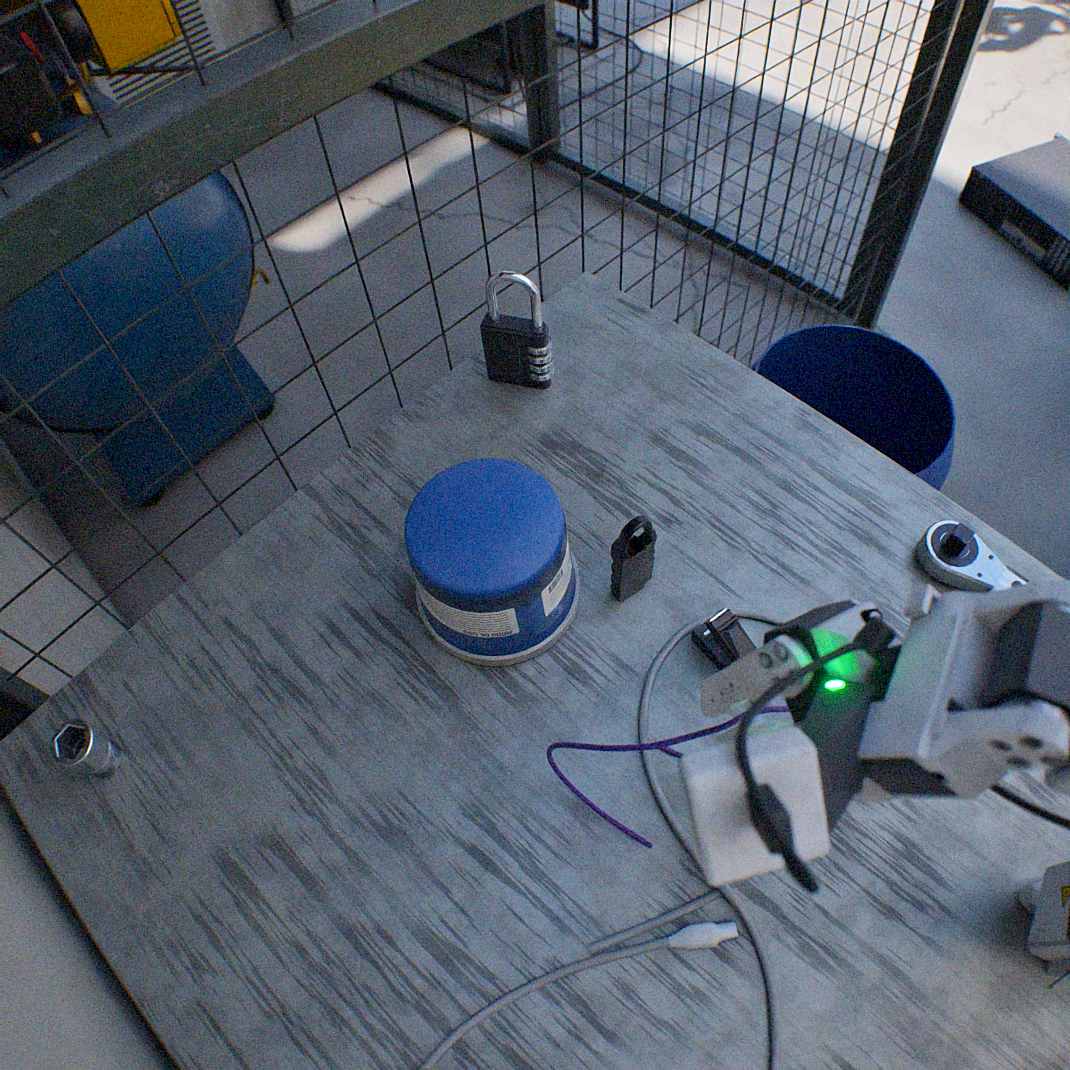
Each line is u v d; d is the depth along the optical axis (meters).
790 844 0.168
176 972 0.384
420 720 0.458
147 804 0.434
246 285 1.284
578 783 0.434
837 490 0.528
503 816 0.426
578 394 0.582
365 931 0.395
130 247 1.037
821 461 0.541
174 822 0.429
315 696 0.468
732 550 0.507
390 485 0.547
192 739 0.455
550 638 0.468
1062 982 0.358
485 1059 0.360
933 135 1.315
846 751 0.217
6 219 0.324
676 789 0.430
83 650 0.978
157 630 0.495
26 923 0.366
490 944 0.390
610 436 0.560
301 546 0.524
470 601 0.410
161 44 1.027
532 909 0.399
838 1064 0.349
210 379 1.554
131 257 1.044
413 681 0.471
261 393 1.689
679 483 0.536
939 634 0.225
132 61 1.011
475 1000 0.375
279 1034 0.367
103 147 0.347
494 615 0.423
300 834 0.424
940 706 0.209
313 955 0.389
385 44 0.419
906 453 1.241
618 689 0.462
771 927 0.387
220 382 1.580
